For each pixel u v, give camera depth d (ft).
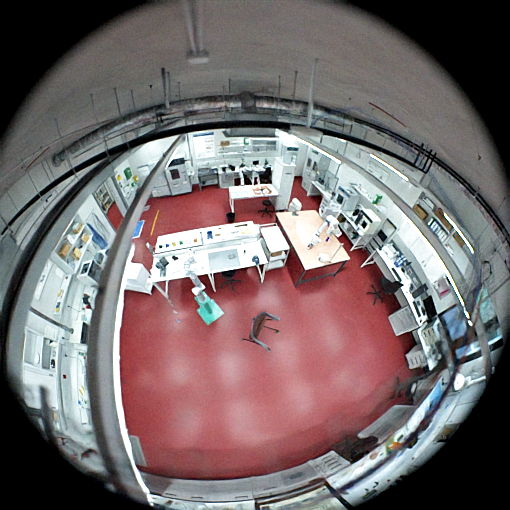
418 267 8.506
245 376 8.360
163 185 19.230
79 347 5.598
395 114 2.341
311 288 12.377
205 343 9.649
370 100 2.327
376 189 11.767
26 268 0.787
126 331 9.478
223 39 0.748
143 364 8.164
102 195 17.771
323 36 0.448
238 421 6.384
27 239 2.137
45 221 1.321
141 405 6.193
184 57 1.129
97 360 0.852
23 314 0.453
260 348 9.552
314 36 0.497
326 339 9.730
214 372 8.448
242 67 2.010
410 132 3.477
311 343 9.635
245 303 11.600
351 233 14.782
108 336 1.134
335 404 6.638
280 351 9.397
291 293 12.124
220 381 8.090
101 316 1.131
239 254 10.698
